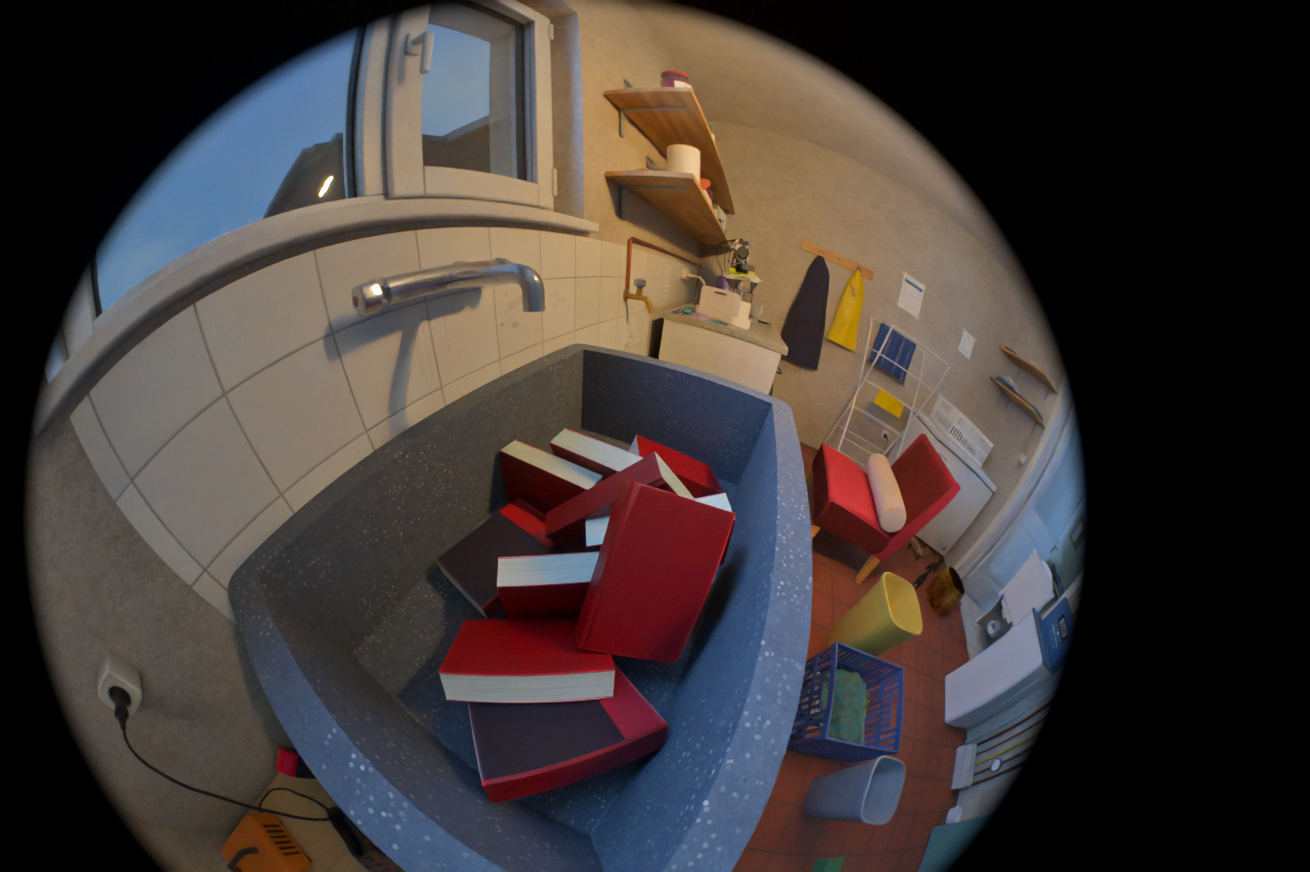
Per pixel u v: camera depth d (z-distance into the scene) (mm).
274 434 249
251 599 212
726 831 99
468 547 508
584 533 452
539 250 465
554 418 701
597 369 697
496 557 493
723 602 376
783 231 1060
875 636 629
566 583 364
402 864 85
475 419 479
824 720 550
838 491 1019
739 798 115
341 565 349
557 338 664
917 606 557
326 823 252
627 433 776
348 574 364
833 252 918
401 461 384
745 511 477
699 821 109
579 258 575
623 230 665
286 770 252
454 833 113
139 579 105
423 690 379
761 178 823
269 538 272
